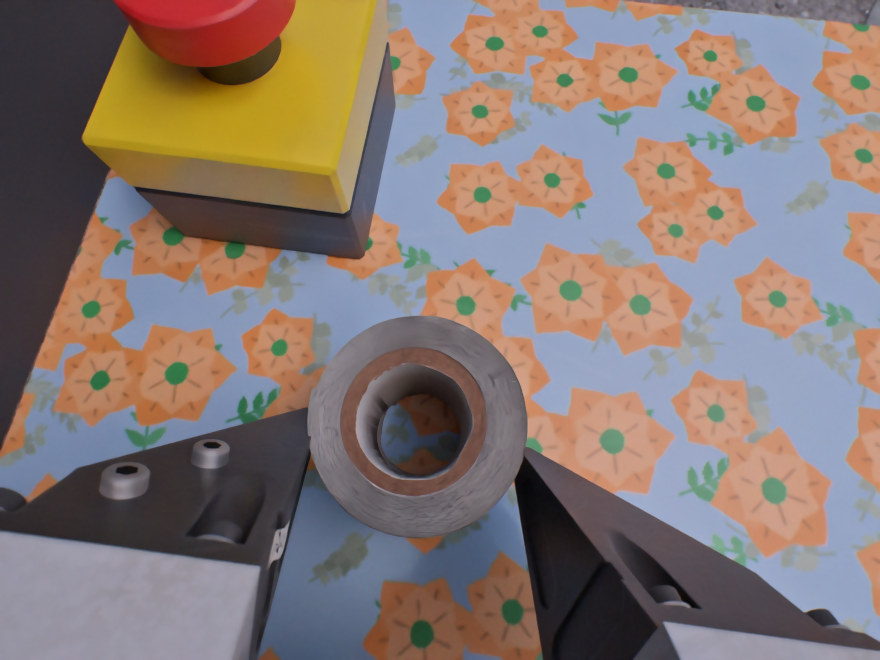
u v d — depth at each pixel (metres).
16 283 0.149
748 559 0.139
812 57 0.190
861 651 0.066
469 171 0.178
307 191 0.127
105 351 0.161
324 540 0.143
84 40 0.161
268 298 0.165
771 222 0.170
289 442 0.097
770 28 0.194
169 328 0.163
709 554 0.088
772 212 0.171
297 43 0.128
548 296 0.163
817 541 0.140
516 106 0.186
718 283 0.164
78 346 0.162
